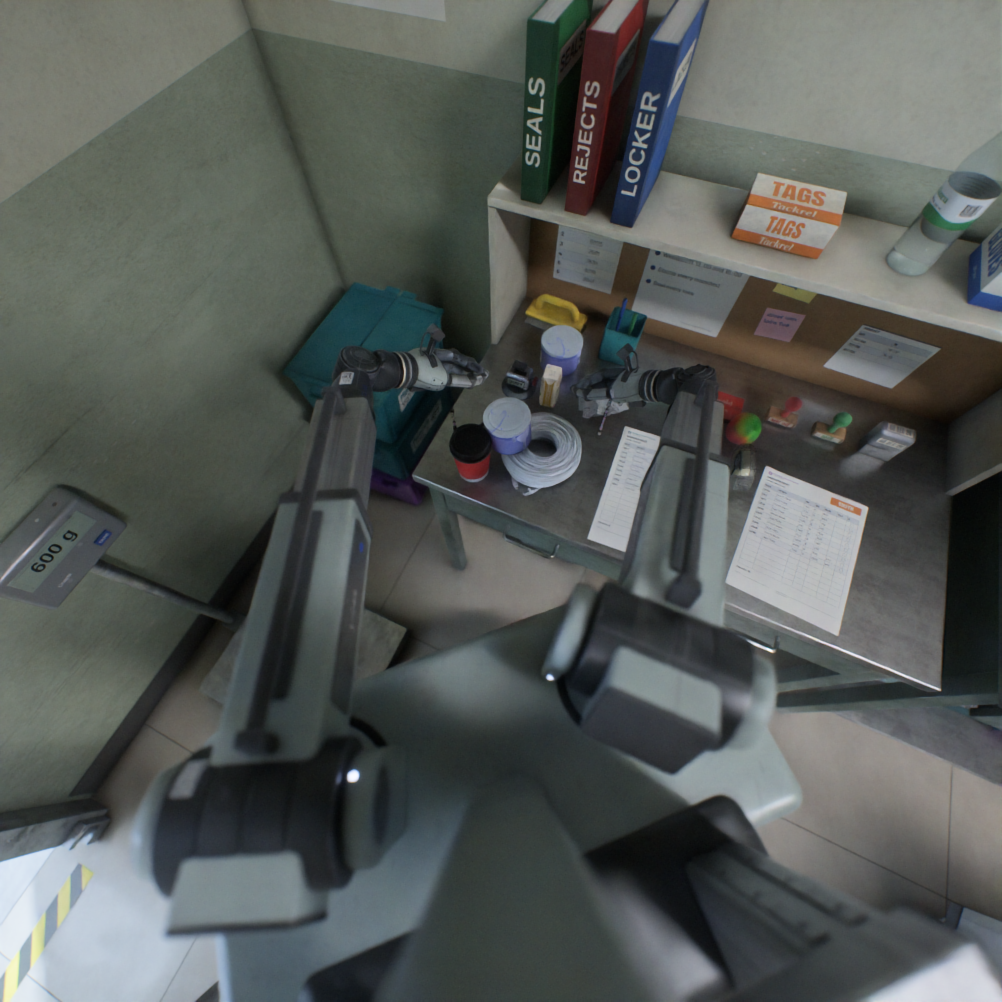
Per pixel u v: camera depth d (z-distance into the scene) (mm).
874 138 756
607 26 641
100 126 855
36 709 1173
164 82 921
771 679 386
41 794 1282
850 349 1028
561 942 122
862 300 755
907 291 748
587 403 1108
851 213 851
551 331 1132
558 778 500
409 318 1375
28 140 776
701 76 782
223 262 1182
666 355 1188
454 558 1630
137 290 1020
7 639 1045
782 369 1141
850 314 967
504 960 125
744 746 388
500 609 1674
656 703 354
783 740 1473
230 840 334
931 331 929
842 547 955
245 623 1595
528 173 828
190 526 1409
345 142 1167
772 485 1019
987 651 876
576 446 1017
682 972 424
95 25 798
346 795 355
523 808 322
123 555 1236
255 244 1248
